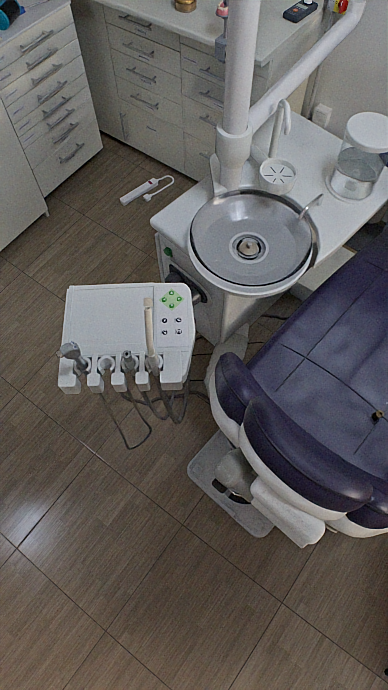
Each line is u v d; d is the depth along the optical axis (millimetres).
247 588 1547
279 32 1559
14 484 1711
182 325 923
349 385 1231
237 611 1515
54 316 2036
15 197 2016
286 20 1595
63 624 1501
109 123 2407
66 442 1782
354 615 1503
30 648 1468
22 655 1459
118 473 1727
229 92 927
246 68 873
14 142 1839
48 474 1727
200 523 1644
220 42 1517
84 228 2259
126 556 1597
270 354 1279
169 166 2444
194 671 1437
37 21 1637
